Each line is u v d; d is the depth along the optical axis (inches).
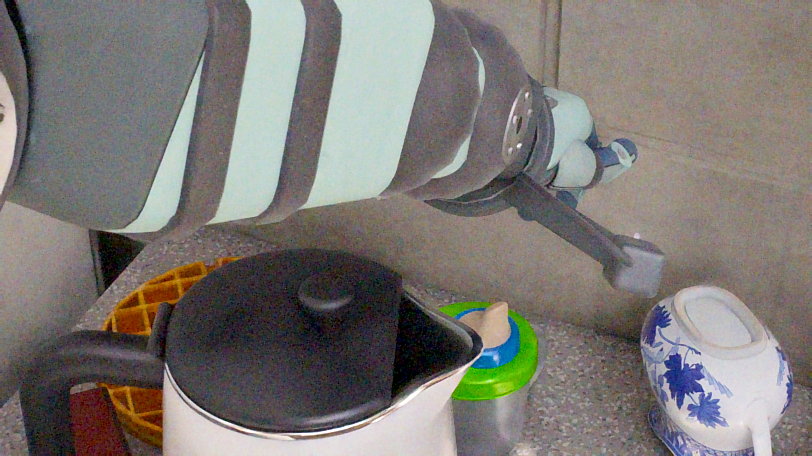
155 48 13.30
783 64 33.38
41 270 40.24
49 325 41.26
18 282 39.33
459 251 40.30
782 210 35.53
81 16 12.37
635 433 36.86
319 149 15.98
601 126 36.49
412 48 17.27
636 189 36.90
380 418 25.68
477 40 20.90
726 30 33.49
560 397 37.88
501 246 39.62
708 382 32.55
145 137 13.52
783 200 35.36
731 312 34.22
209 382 25.79
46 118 12.33
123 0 12.88
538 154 24.05
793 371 38.05
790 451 36.27
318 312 26.11
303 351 26.18
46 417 28.11
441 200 24.21
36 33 11.96
